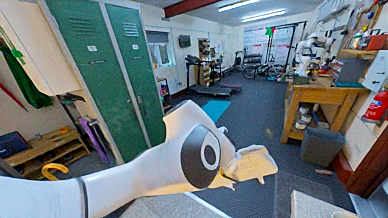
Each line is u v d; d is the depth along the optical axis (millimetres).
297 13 5533
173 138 210
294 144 1812
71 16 705
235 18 5184
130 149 1162
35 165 1647
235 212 1138
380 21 1244
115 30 894
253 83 4899
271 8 4277
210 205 1208
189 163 175
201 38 4816
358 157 1160
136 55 1055
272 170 298
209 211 1165
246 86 4630
